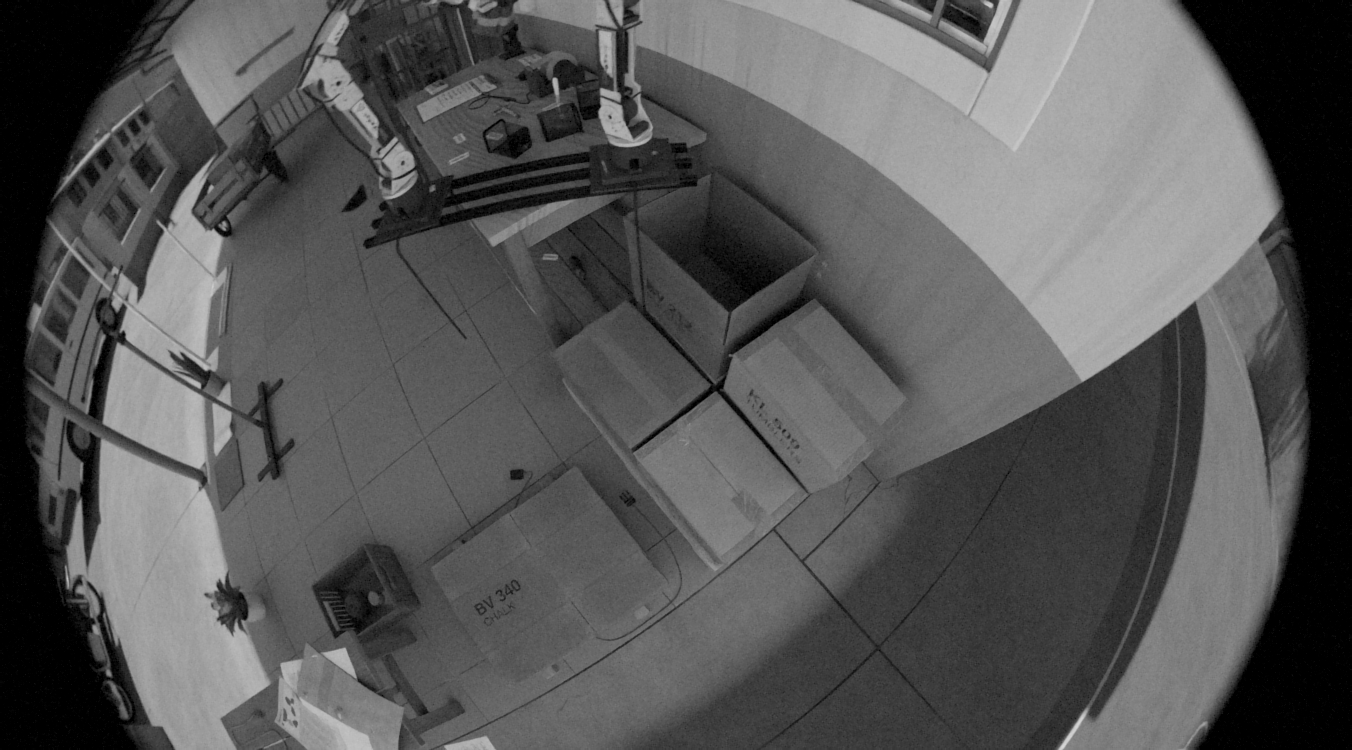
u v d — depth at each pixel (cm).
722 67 73.7
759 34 59.5
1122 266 30.6
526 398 141.8
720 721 98.7
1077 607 99.8
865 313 91.7
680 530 112.3
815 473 87.4
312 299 163.9
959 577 113.8
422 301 159.6
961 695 94.0
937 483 128.4
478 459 132.8
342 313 159.0
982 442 134.0
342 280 167.7
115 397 137.6
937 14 31.9
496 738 93.1
